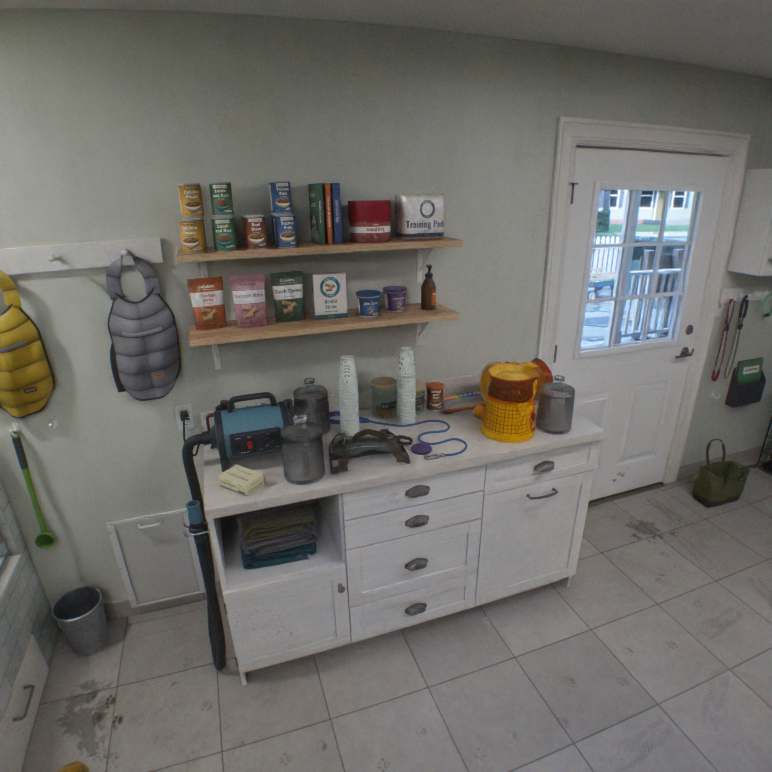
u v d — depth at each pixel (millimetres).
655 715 1790
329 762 1670
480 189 2122
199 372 2004
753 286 2887
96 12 1477
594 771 1614
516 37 1917
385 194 1997
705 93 2320
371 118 1874
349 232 1887
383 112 1880
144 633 2190
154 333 1815
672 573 2491
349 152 1893
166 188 1731
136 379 1868
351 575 1901
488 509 2016
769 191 2476
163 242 1791
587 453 2106
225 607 1756
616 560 2600
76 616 2139
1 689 1593
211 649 2091
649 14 1607
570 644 2115
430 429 2091
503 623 2234
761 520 2864
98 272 1752
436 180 2045
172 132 1675
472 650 2102
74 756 1662
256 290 1828
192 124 1686
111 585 2206
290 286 1895
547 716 1811
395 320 1938
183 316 1907
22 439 1861
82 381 1864
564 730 1758
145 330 1793
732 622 2177
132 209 1718
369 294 1923
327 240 1827
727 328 2876
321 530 2058
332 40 1733
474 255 2224
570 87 2087
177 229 1791
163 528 2171
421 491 1835
